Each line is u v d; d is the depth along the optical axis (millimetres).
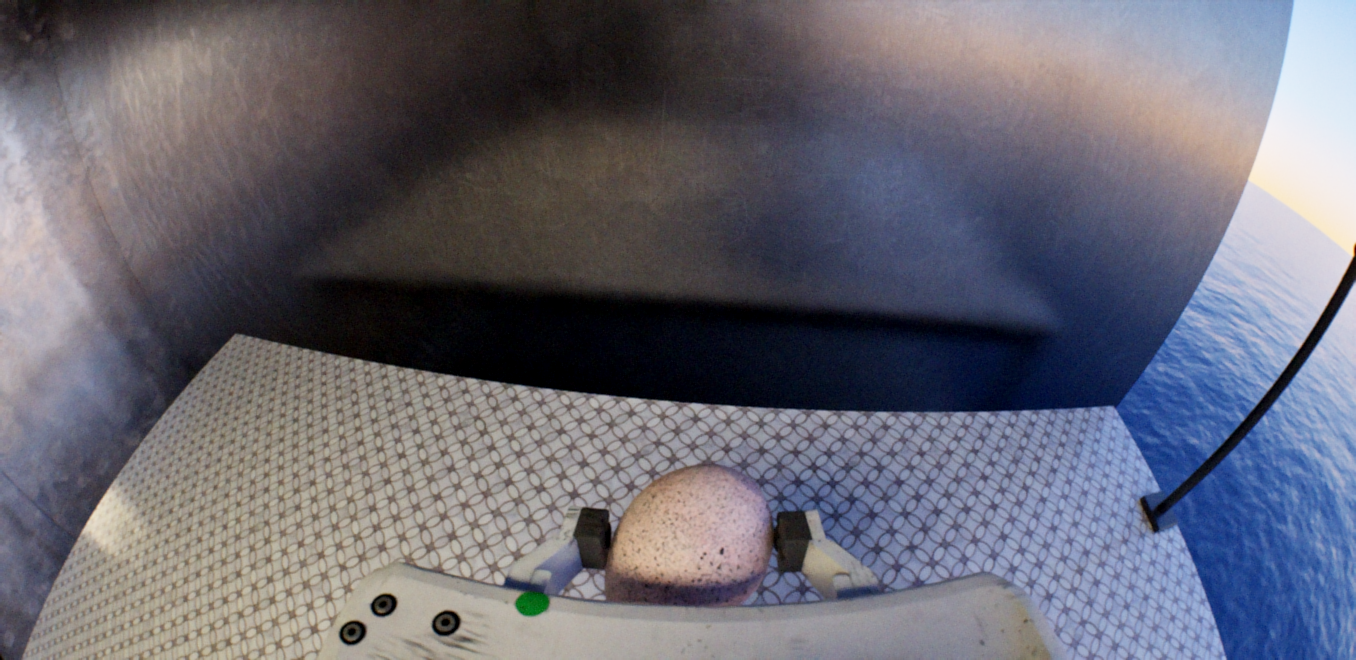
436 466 471
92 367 527
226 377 557
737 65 414
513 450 500
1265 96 210
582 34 407
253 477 405
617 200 532
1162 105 308
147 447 381
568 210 548
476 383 591
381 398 556
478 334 719
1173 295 466
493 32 408
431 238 601
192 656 177
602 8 388
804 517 137
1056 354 588
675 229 548
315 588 311
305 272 691
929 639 76
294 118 479
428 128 488
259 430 474
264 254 678
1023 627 70
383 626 75
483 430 523
